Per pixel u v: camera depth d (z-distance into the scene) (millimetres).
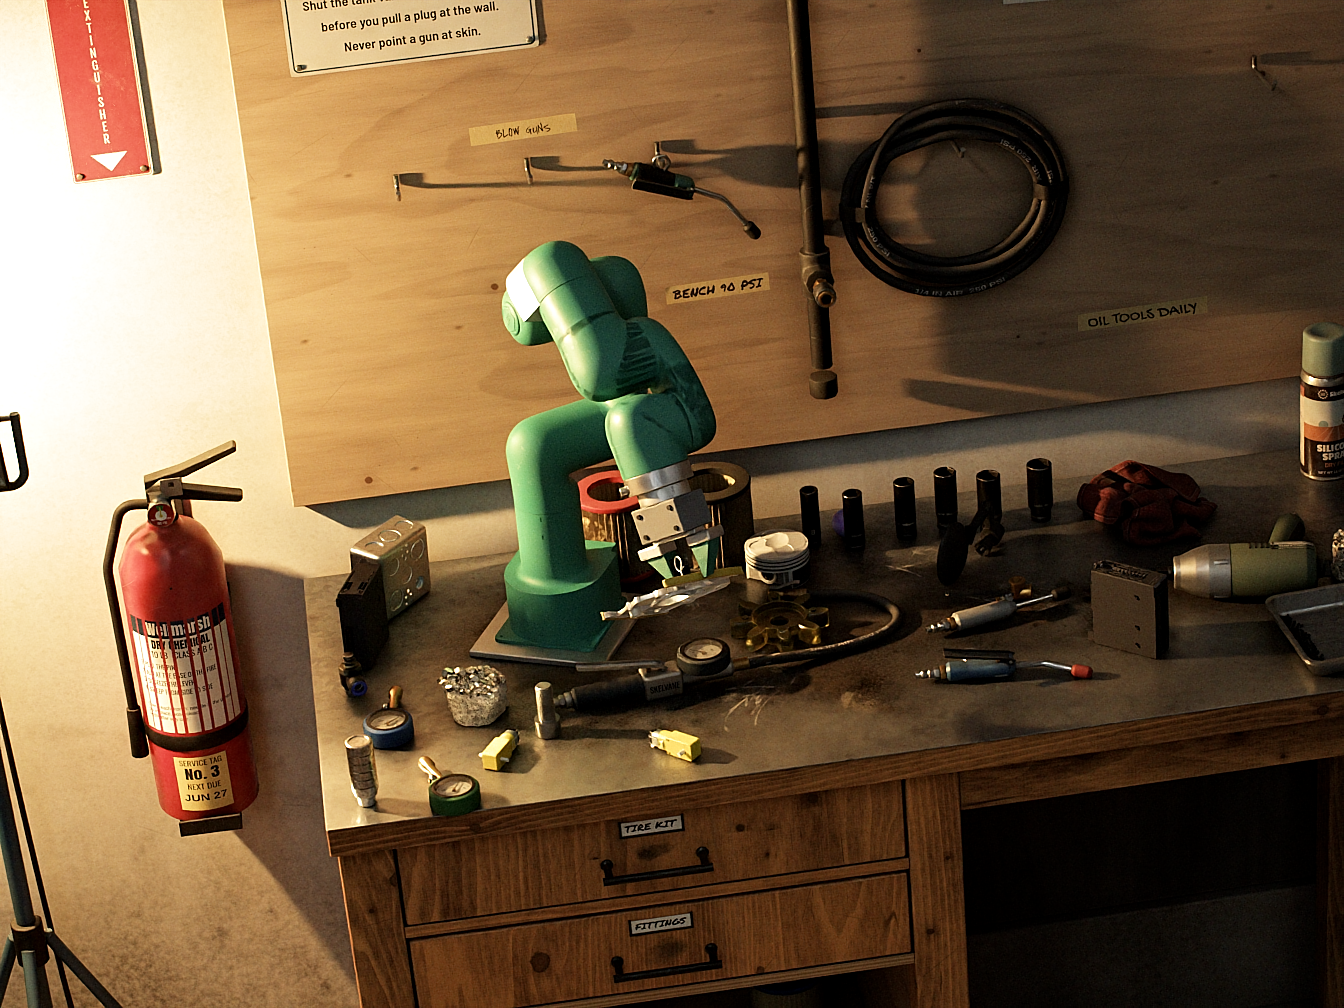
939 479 4696
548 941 4359
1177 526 4659
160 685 4669
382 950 4335
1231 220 4693
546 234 4581
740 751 4305
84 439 4650
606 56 4483
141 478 4686
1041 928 5158
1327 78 4618
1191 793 5103
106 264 4544
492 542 4793
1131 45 4563
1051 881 5143
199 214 4530
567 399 4690
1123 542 4667
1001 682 4393
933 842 4364
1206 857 5157
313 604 4692
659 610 4264
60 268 4539
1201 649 4422
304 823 4954
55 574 4733
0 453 4356
